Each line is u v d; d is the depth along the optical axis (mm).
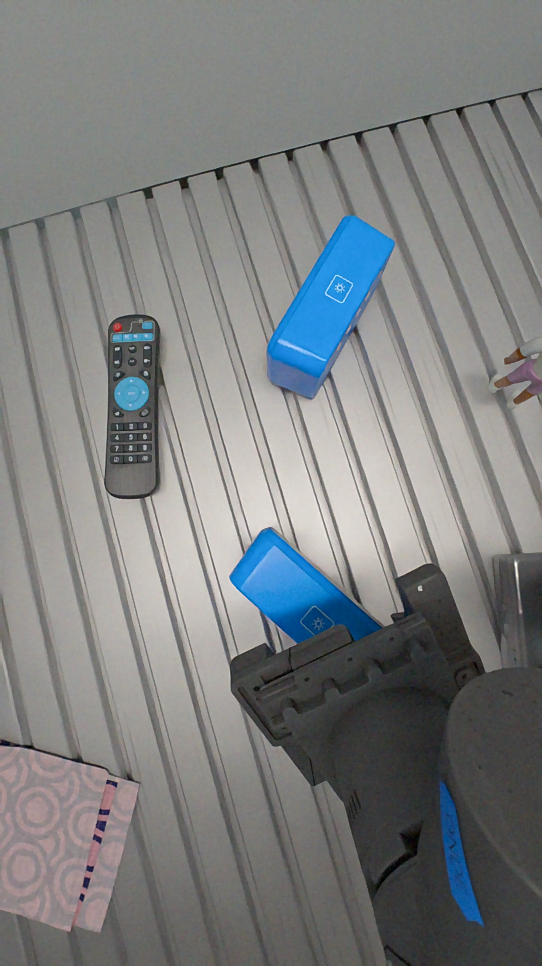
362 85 360
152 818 323
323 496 370
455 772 81
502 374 373
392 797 139
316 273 302
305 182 401
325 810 334
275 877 317
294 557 275
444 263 401
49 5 248
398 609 356
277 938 311
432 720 162
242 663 194
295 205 397
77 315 382
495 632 353
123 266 390
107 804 322
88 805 321
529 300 382
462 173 401
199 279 387
